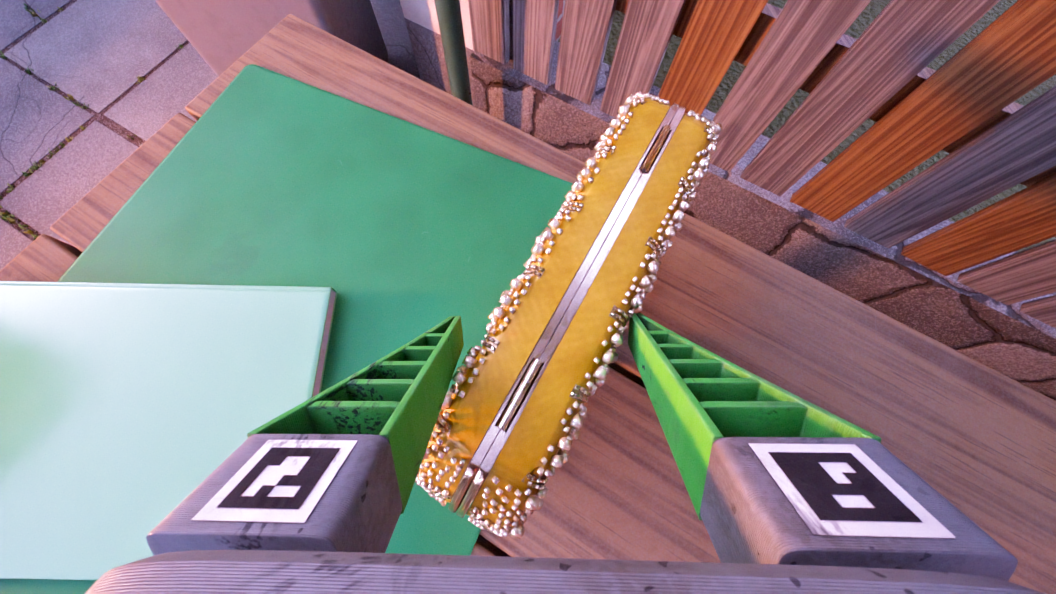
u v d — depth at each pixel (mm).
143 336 247
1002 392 252
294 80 326
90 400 234
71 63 1307
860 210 835
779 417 81
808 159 723
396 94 323
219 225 283
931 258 753
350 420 88
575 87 872
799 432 82
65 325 249
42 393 236
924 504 56
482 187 295
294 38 342
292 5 829
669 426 97
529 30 815
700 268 277
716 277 275
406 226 284
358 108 317
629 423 244
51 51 1323
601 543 223
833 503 57
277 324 250
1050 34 450
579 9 721
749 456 66
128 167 299
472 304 266
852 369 255
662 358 103
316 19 858
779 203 839
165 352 244
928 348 260
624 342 260
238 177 296
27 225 1118
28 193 1151
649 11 660
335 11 911
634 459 237
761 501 58
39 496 218
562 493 231
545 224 285
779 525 54
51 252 277
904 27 510
